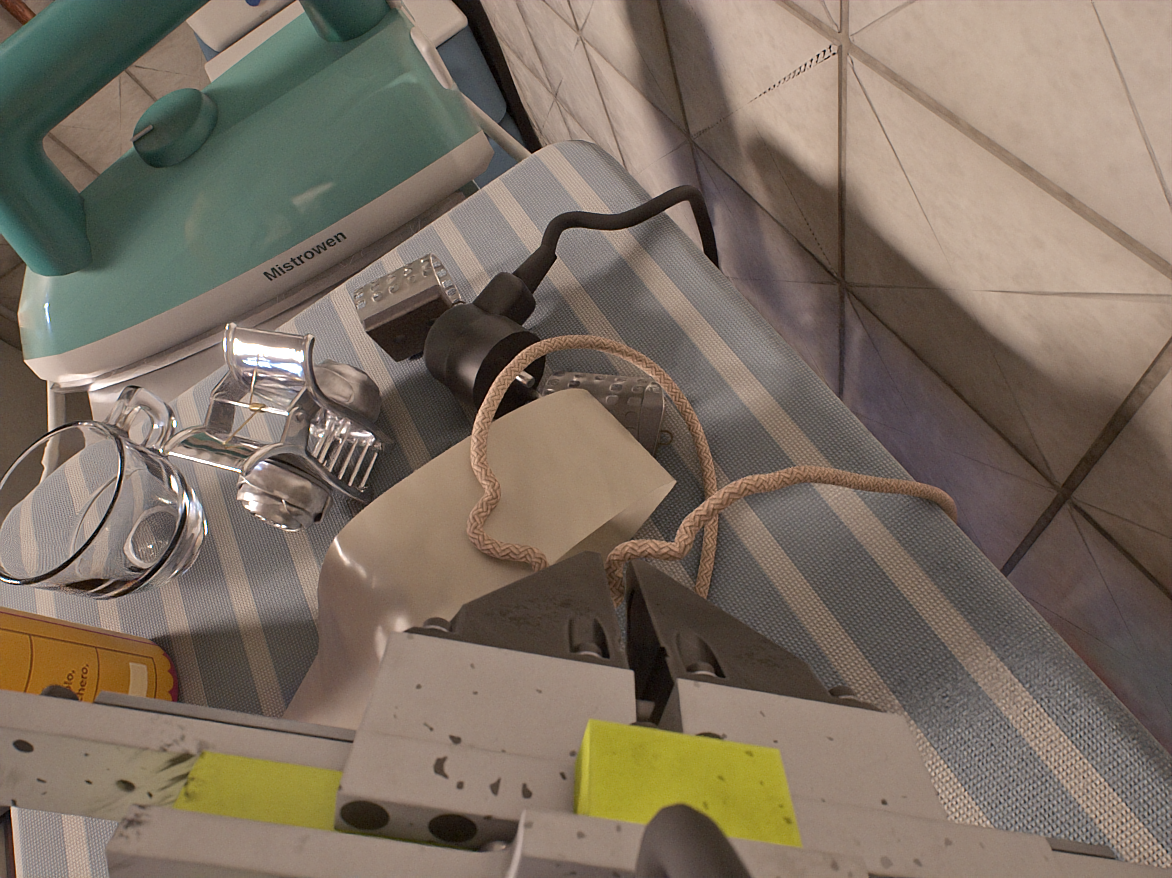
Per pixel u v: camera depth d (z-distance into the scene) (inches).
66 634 10.01
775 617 9.20
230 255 13.96
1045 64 7.86
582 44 22.33
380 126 13.22
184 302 14.43
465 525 7.86
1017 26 7.89
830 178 13.51
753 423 10.36
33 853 11.01
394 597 7.61
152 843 3.51
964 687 8.29
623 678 4.98
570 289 12.33
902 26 9.47
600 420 9.10
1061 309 9.99
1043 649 8.25
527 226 13.21
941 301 12.64
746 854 3.63
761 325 11.08
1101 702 7.92
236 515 12.50
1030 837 4.54
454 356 10.72
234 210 13.46
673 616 6.32
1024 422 12.60
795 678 5.60
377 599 7.71
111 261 13.75
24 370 50.86
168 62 43.68
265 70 13.46
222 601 11.85
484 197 13.85
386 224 14.51
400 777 4.01
